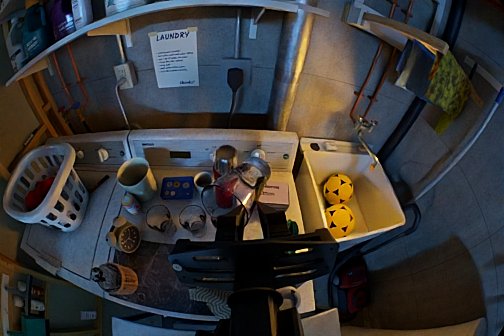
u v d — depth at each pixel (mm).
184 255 127
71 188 429
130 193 506
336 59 574
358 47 513
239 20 456
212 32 502
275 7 264
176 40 508
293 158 672
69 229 406
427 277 481
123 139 578
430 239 555
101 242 436
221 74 603
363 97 670
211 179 600
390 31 375
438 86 196
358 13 334
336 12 414
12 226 267
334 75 635
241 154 648
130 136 580
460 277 244
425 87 362
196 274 133
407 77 365
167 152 623
